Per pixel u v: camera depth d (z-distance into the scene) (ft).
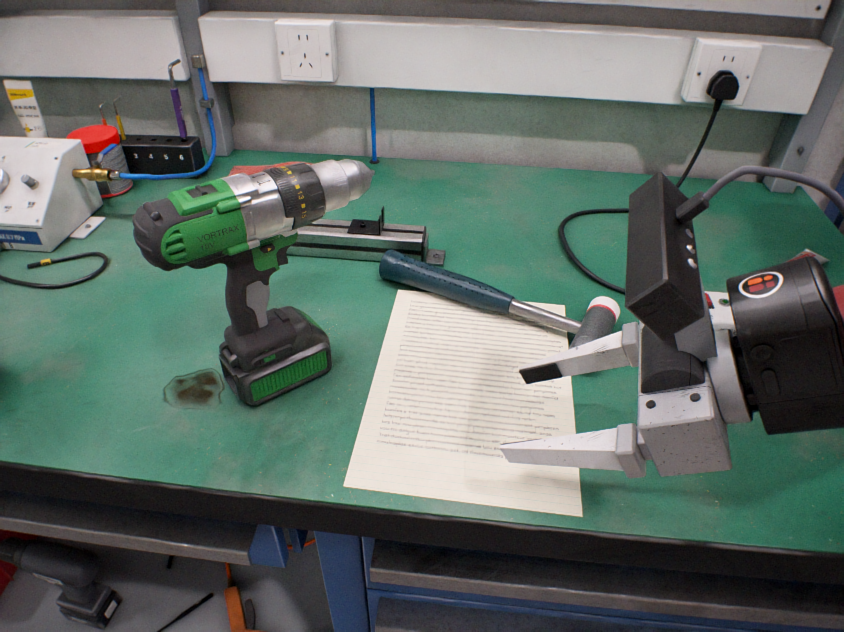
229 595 3.556
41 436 1.800
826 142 3.146
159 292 2.393
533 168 3.354
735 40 2.642
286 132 3.501
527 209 2.971
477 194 3.093
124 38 3.001
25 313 2.277
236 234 1.537
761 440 1.819
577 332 2.095
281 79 3.052
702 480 1.702
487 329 2.229
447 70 2.926
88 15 2.971
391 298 2.376
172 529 1.831
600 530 1.576
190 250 1.478
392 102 3.310
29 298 2.353
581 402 1.942
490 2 2.919
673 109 3.144
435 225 2.835
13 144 2.698
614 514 1.613
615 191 3.144
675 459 1.147
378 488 1.673
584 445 1.224
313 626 3.482
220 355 1.897
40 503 1.891
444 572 1.735
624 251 2.674
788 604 1.654
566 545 1.622
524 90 2.944
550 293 2.415
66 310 2.294
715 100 2.706
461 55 2.871
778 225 2.887
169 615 3.513
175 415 1.878
